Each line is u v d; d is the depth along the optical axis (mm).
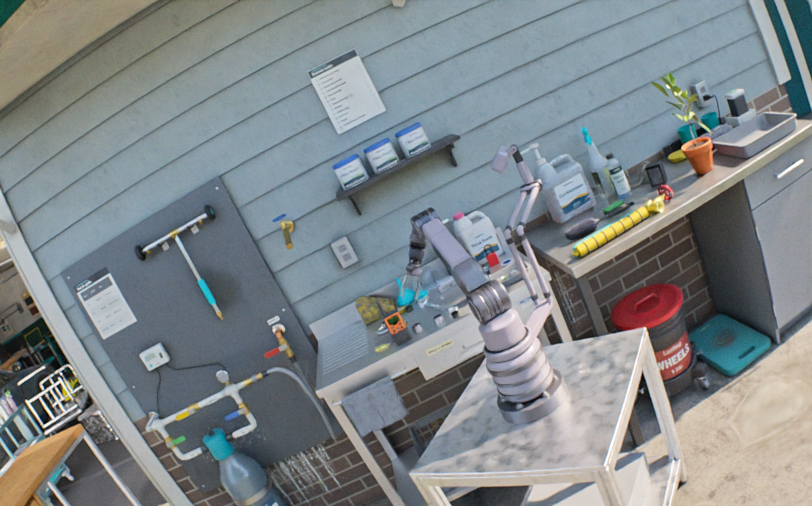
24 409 4501
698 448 1954
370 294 2476
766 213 2030
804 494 1445
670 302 2202
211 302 2347
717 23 2431
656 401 1742
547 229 2414
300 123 2324
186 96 2248
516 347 1533
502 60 2362
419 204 2449
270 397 2513
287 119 2317
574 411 1506
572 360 1747
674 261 2630
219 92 2268
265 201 2376
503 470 1422
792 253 2084
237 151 2318
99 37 2139
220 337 2435
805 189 2035
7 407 4302
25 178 2226
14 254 2260
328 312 2491
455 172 2432
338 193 2294
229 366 2465
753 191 2004
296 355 2487
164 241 2284
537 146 2335
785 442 1699
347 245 2392
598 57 2401
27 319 10607
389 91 2345
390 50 2312
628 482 1693
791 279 2109
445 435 1706
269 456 2570
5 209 2216
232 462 2366
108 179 2275
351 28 2276
